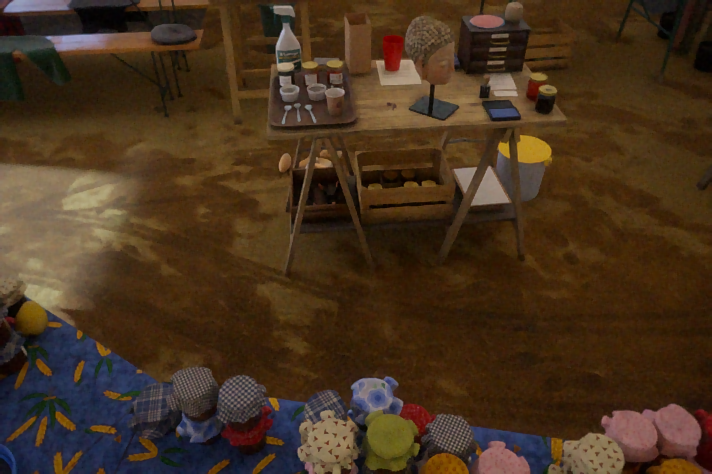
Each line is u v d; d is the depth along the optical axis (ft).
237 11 12.319
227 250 8.755
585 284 8.094
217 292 8.078
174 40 10.944
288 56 7.632
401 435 2.797
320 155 10.402
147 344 7.386
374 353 7.224
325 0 17.414
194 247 8.819
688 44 14.478
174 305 7.900
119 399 3.894
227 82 13.198
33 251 8.802
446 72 6.509
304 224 8.088
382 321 7.625
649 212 9.315
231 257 8.632
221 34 15.442
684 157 10.536
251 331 7.526
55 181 10.237
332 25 15.828
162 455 3.579
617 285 8.070
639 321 7.561
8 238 9.048
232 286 8.164
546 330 7.467
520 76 7.617
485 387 6.817
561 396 6.708
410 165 10.465
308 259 8.574
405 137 11.220
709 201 9.515
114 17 12.703
